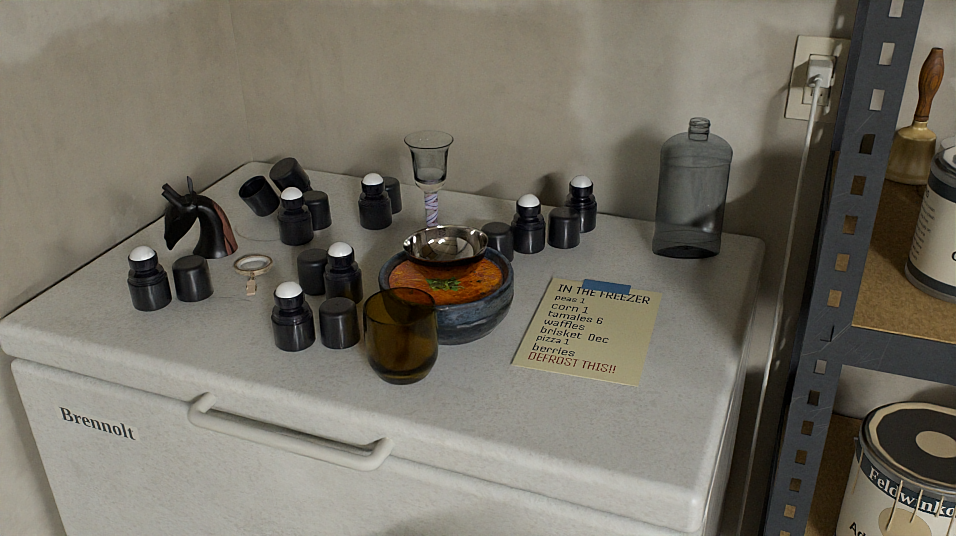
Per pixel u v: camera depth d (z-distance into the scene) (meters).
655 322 1.058
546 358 0.992
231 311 1.094
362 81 1.445
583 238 1.248
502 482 0.883
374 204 1.258
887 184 1.103
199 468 1.065
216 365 0.995
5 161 1.113
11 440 1.196
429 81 1.400
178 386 1.001
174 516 1.132
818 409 0.878
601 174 1.365
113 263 1.206
